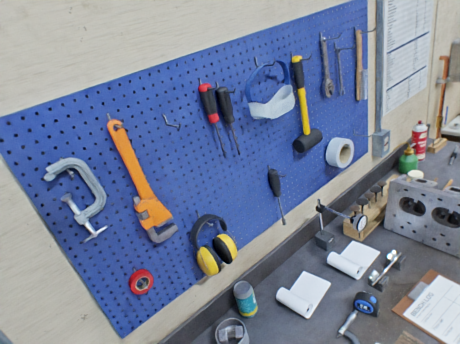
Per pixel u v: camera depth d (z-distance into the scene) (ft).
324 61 3.422
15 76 1.886
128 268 2.641
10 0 1.780
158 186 2.612
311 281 3.652
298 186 3.825
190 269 3.083
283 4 3.024
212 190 2.990
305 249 4.128
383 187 4.534
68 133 2.079
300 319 3.276
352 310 3.233
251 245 3.690
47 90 2.007
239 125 2.983
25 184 2.002
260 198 3.449
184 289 3.104
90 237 2.300
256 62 2.888
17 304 2.239
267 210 3.579
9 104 1.904
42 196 2.082
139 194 2.426
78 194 2.224
